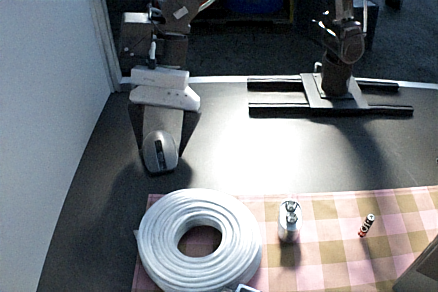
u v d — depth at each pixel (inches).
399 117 26.66
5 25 13.67
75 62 22.87
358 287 15.99
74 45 22.44
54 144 20.12
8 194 14.65
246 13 103.31
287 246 18.38
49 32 18.54
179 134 25.90
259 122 26.61
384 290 15.59
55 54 19.69
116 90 30.85
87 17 24.22
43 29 17.74
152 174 22.93
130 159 24.07
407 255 17.01
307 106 26.70
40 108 18.24
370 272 16.57
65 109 21.67
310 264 17.40
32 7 16.04
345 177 22.02
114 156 24.35
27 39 16.06
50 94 19.43
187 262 15.66
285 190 21.50
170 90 21.54
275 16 101.07
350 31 22.15
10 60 14.62
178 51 20.36
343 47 23.11
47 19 18.05
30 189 16.94
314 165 22.99
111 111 28.54
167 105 21.95
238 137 25.40
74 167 23.10
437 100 28.61
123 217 20.27
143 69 19.50
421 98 28.82
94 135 26.24
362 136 25.01
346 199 20.59
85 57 24.61
